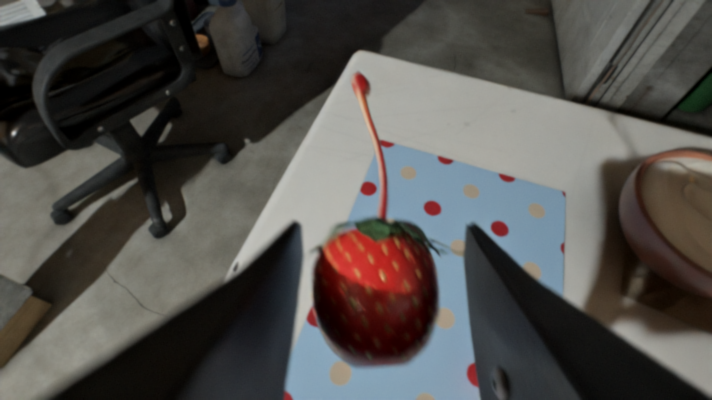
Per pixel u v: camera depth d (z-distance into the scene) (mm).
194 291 1153
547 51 1928
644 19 1288
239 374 63
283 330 87
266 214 332
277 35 1872
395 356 79
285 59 1818
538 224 332
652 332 281
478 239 91
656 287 301
